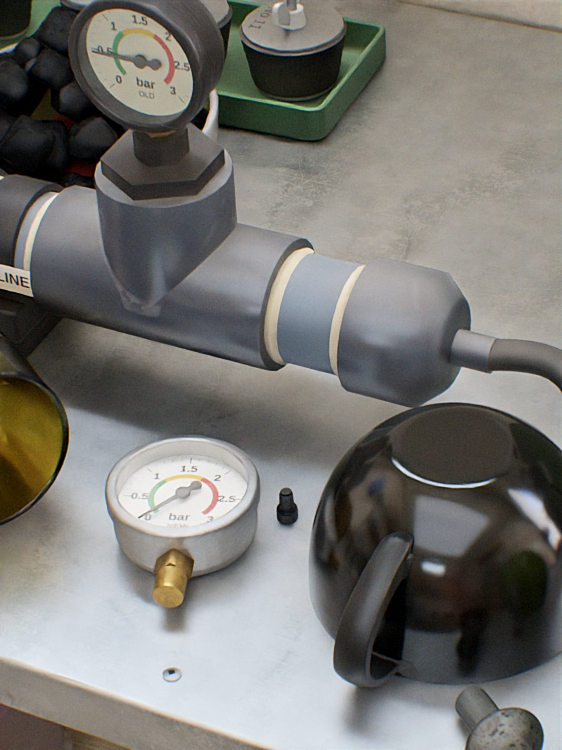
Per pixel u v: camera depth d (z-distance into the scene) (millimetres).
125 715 860
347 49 1237
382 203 1119
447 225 1101
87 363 1026
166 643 879
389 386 931
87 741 1685
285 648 874
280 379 1010
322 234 1100
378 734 835
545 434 882
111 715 865
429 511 834
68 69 1074
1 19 1253
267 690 856
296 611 890
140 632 885
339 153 1158
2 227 993
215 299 951
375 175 1140
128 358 1028
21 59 1104
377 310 924
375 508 844
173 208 933
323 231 1102
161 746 862
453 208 1113
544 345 926
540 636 849
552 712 839
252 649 874
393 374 925
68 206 987
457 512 832
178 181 933
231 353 964
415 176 1138
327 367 950
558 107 1185
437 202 1118
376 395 942
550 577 842
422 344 920
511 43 1242
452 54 1235
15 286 998
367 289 929
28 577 913
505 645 844
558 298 1049
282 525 931
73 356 1031
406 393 931
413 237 1094
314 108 1154
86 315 990
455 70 1221
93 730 876
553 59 1226
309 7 1203
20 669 874
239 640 879
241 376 1013
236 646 876
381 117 1185
